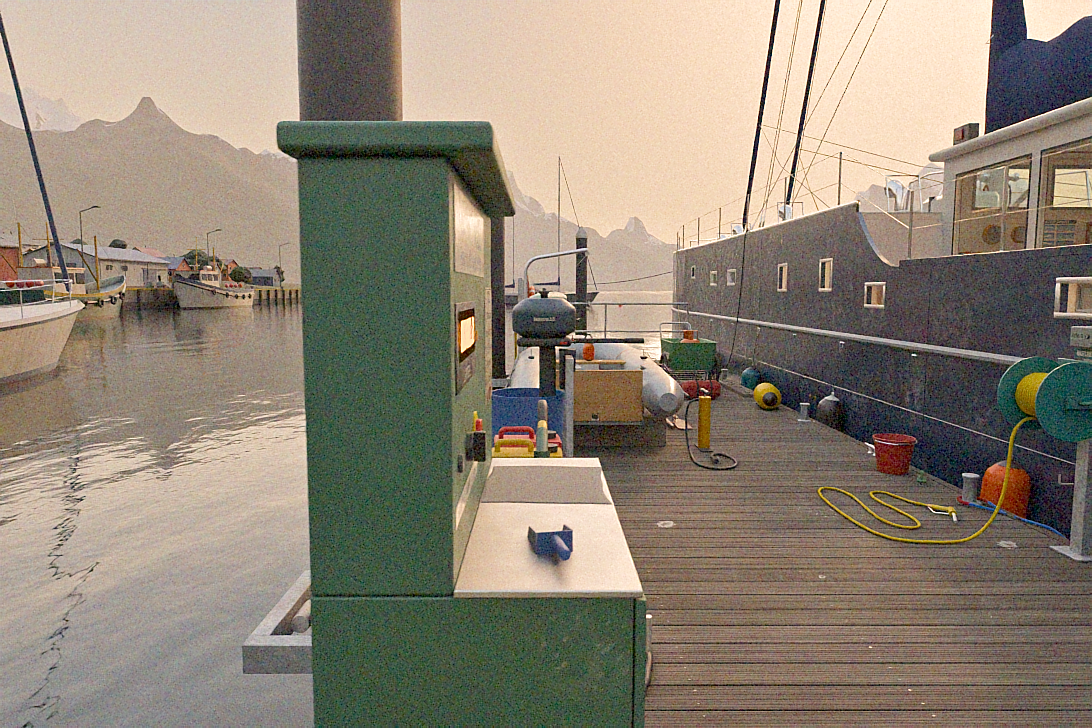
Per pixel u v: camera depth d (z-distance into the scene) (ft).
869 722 7.424
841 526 13.606
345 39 9.090
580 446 20.574
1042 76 32.260
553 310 13.797
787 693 7.959
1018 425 12.300
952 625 9.604
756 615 9.869
